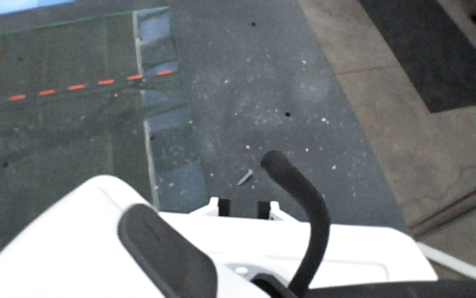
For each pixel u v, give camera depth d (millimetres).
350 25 1693
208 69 386
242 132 345
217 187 314
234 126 349
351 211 306
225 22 428
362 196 314
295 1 454
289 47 408
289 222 196
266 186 316
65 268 69
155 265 72
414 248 173
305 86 378
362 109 1425
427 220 855
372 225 300
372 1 1789
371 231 188
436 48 1623
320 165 329
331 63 1553
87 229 68
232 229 183
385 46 1625
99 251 67
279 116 357
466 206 693
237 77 382
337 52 1591
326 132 348
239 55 399
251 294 88
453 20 1755
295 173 82
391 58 1585
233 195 311
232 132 345
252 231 183
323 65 395
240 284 90
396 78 1521
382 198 313
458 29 1708
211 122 350
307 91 375
